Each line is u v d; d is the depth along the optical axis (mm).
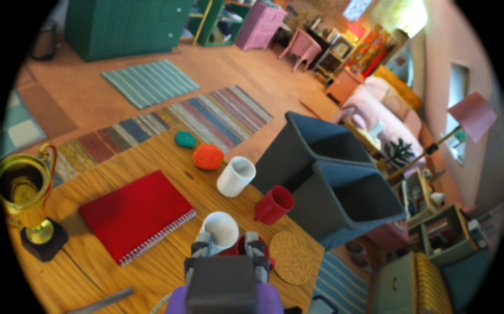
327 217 775
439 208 2282
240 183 609
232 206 645
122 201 482
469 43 1699
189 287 96
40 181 273
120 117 1571
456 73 2399
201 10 2543
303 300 572
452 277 1498
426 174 2648
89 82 1608
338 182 1053
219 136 2005
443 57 2680
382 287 1715
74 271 363
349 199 1202
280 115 2897
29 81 1311
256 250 192
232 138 2083
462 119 1362
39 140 1150
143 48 2056
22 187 274
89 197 458
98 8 1401
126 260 422
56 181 1083
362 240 2154
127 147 1450
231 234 491
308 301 577
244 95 2721
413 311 1294
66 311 317
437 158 3061
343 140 1261
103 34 1600
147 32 1949
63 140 1238
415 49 3867
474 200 1803
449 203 2254
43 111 1263
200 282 99
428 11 3110
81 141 1296
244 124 2331
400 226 1927
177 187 591
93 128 1399
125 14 1626
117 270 405
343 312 1505
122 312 367
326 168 873
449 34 2276
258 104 2763
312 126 1110
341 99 4445
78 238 400
